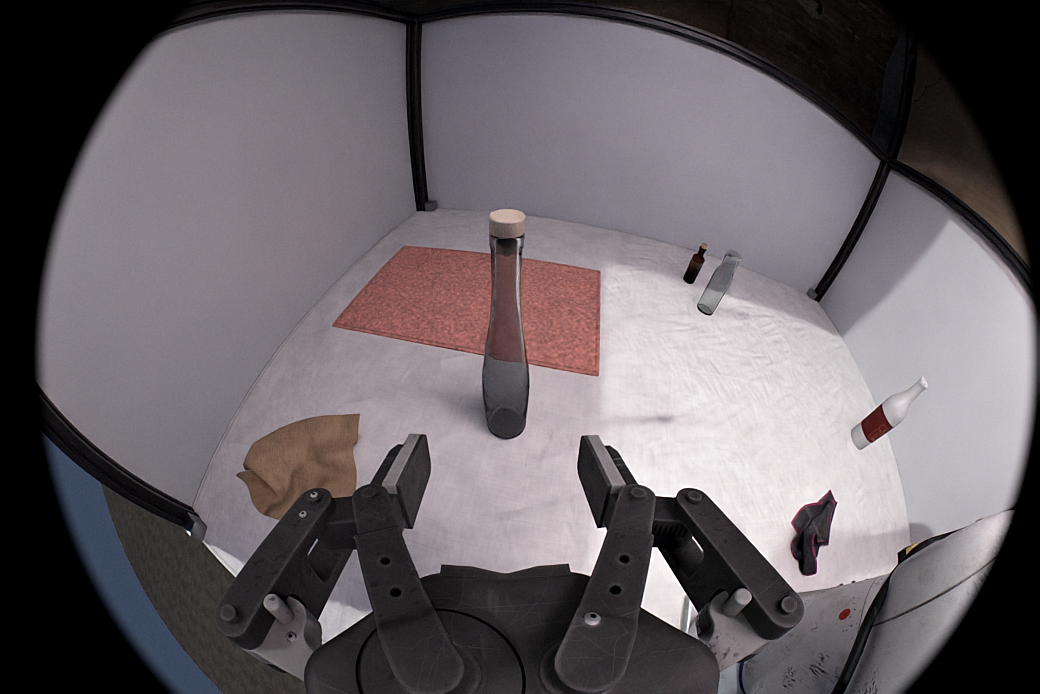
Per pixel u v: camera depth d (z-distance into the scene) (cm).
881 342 54.2
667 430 47.2
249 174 29.3
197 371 28.2
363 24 30.0
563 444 44.5
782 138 54.4
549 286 70.8
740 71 42.9
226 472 30.3
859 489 35.6
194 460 25.9
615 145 75.9
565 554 33.2
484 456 42.1
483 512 36.4
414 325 58.4
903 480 32.5
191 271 23.6
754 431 47.5
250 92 18.2
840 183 54.3
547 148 80.9
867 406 53.3
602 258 83.9
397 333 56.5
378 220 79.7
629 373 55.1
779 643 10.8
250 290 39.6
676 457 43.7
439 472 39.5
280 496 31.0
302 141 38.5
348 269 72.2
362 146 58.6
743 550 5.2
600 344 59.6
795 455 43.5
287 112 30.0
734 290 82.7
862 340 64.6
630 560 5.2
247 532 25.2
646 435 46.4
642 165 79.2
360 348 53.5
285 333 52.7
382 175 73.1
